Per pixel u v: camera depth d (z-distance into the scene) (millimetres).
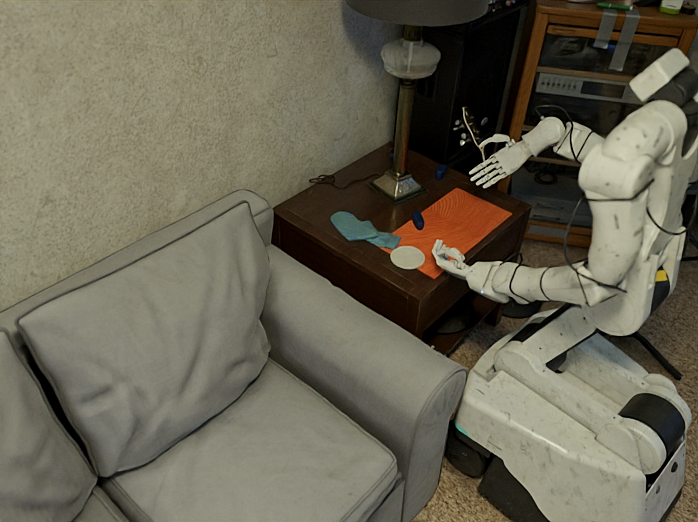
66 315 1321
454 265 1724
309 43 1914
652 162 1121
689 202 2011
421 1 1571
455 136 2359
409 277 1821
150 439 1403
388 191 2121
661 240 1374
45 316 1305
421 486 1741
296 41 1867
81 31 1356
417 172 2263
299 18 1833
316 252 1997
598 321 1506
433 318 1902
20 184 1410
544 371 1740
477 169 1906
